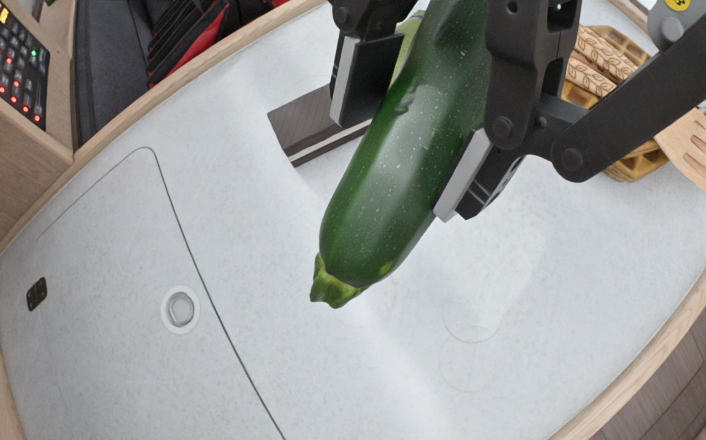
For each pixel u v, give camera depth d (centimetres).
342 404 31.2
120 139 47.5
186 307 38.0
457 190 10.9
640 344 27.3
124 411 33.8
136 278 39.2
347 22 10.8
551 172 35.1
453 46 12.0
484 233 34.3
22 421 34.9
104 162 46.6
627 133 6.1
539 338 30.0
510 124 8.3
